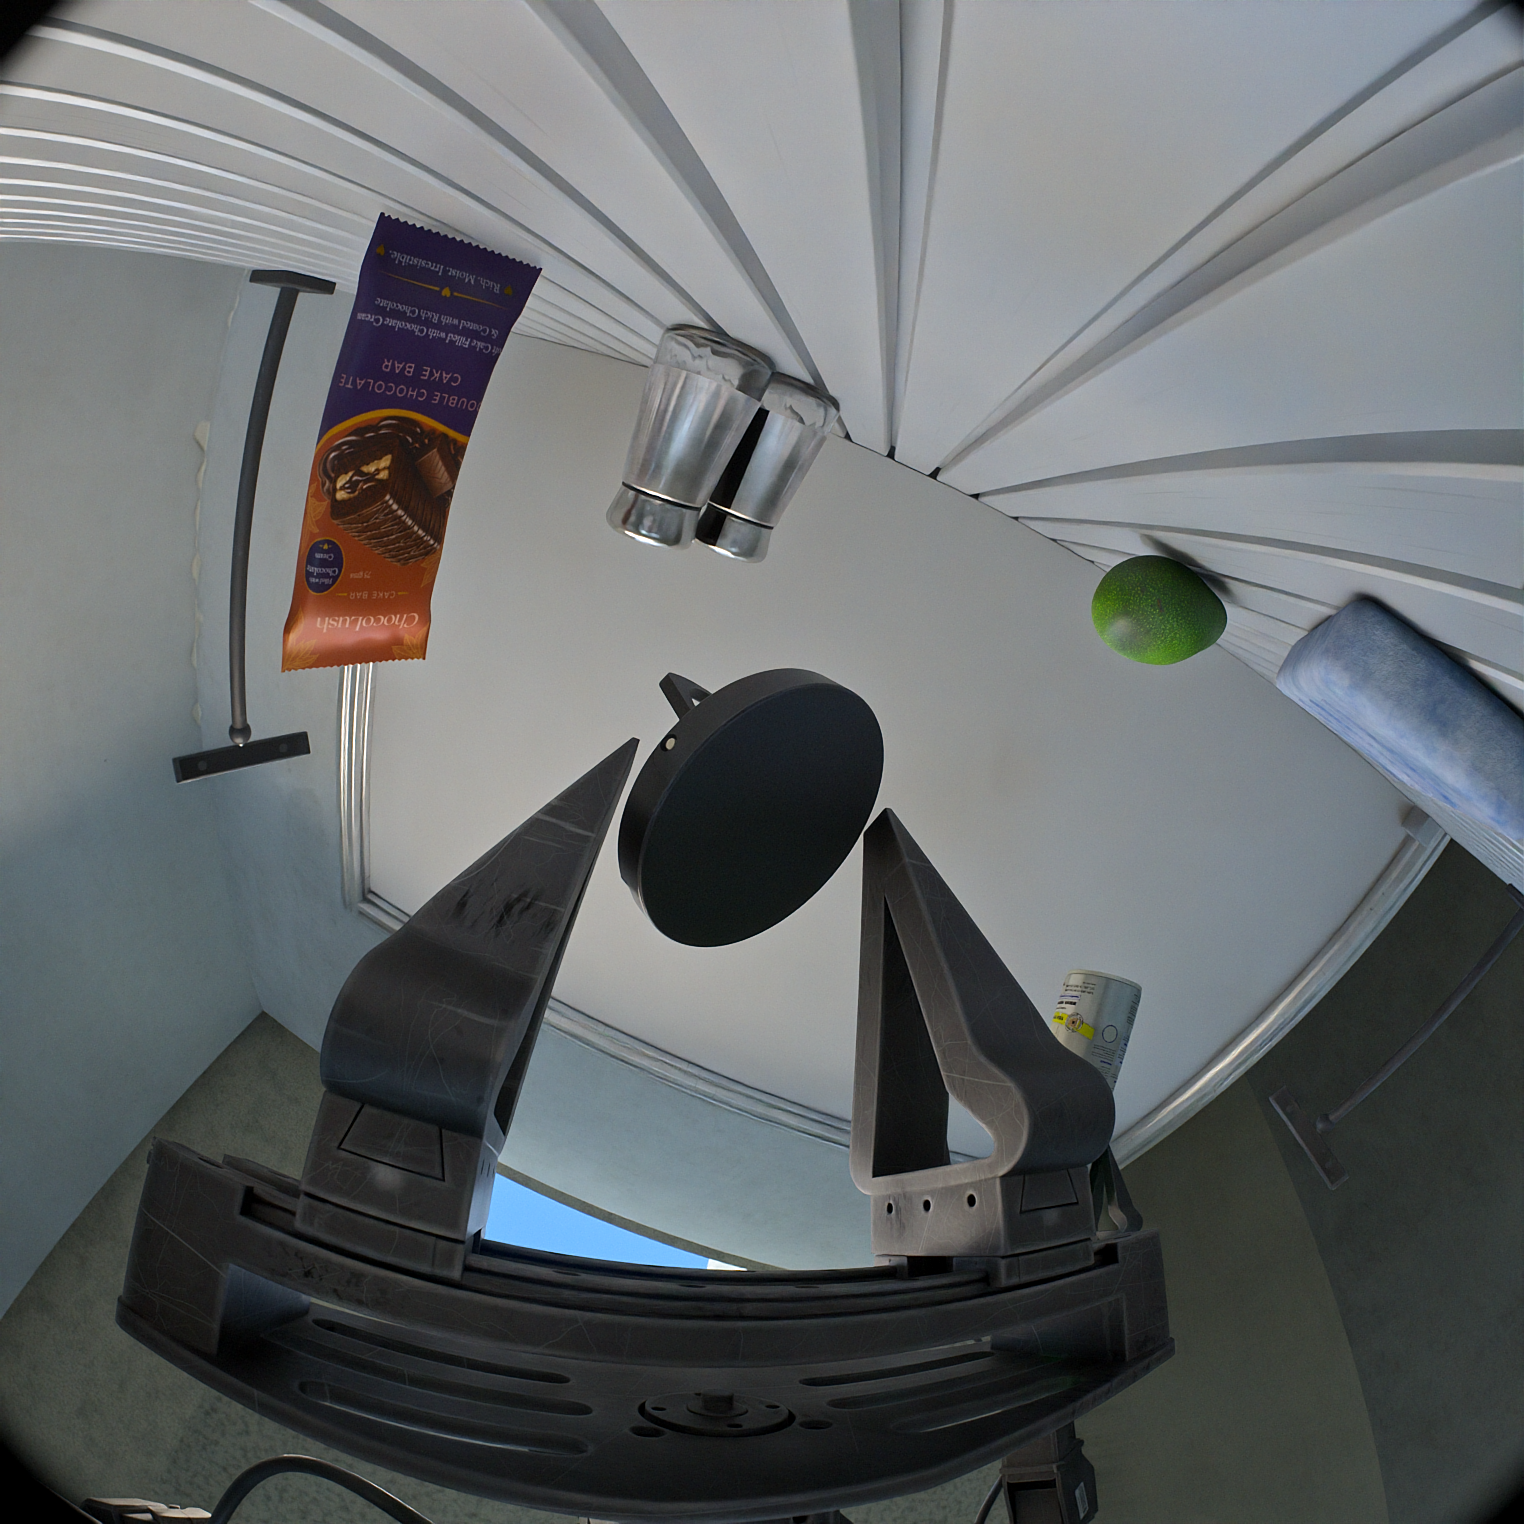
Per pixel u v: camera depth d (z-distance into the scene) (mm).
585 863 85
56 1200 472
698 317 219
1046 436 181
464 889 72
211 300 530
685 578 598
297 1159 1191
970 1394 53
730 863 107
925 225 77
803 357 246
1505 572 52
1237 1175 2945
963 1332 53
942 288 100
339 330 602
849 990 778
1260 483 105
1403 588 93
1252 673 530
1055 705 586
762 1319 50
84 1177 593
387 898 886
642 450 267
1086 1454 2136
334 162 81
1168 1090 783
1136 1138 804
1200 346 69
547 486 579
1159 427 114
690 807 94
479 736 717
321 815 971
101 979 740
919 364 168
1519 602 56
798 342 226
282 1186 51
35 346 268
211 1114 1119
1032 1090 72
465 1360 52
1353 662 117
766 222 97
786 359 249
